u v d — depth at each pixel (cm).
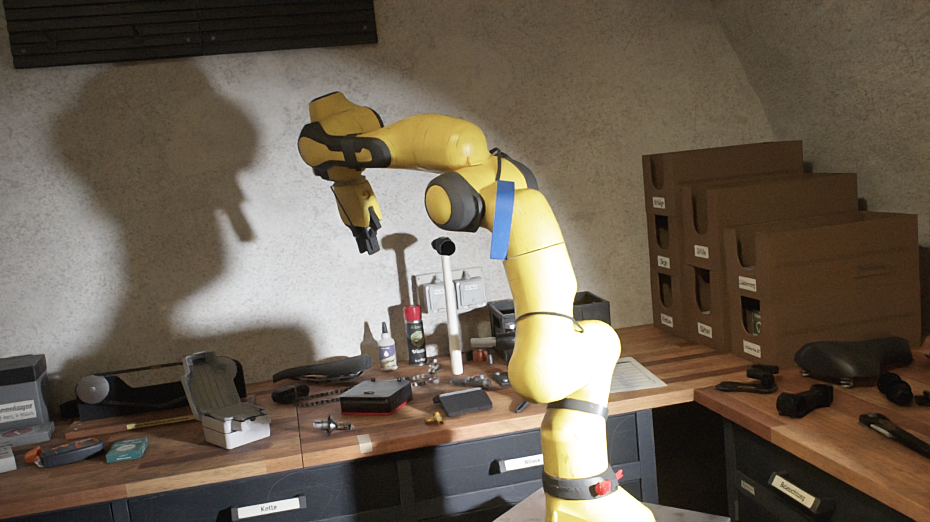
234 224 237.8
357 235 194.6
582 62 253.5
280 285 242.7
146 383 238.0
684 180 236.6
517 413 190.1
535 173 254.5
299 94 236.9
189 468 175.7
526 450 191.9
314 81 237.4
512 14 247.1
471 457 189.2
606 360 145.7
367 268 247.4
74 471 181.1
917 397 168.1
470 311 255.6
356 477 184.1
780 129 264.3
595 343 144.1
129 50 224.0
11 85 221.0
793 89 247.7
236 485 178.7
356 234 194.3
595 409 144.7
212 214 236.1
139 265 233.6
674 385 199.2
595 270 262.5
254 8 229.5
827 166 248.9
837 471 146.1
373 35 236.4
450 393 197.1
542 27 249.5
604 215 260.8
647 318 268.4
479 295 245.6
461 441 188.2
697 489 280.4
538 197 142.7
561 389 136.3
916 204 222.5
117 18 221.7
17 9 217.1
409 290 250.8
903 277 207.2
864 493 144.9
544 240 140.7
